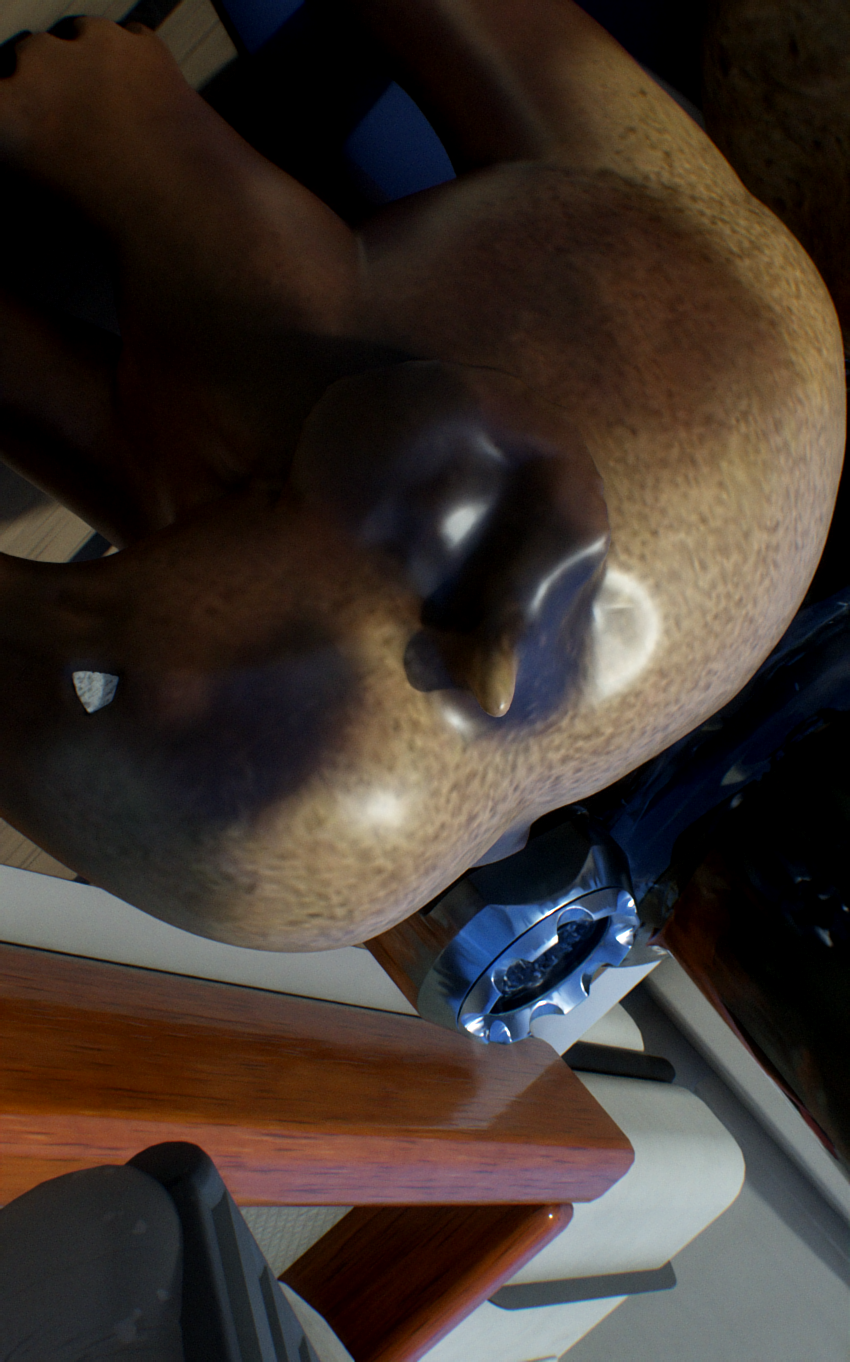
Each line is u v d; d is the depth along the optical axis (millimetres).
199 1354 71
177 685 143
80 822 146
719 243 169
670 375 160
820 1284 2288
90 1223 76
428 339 158
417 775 144
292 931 147
